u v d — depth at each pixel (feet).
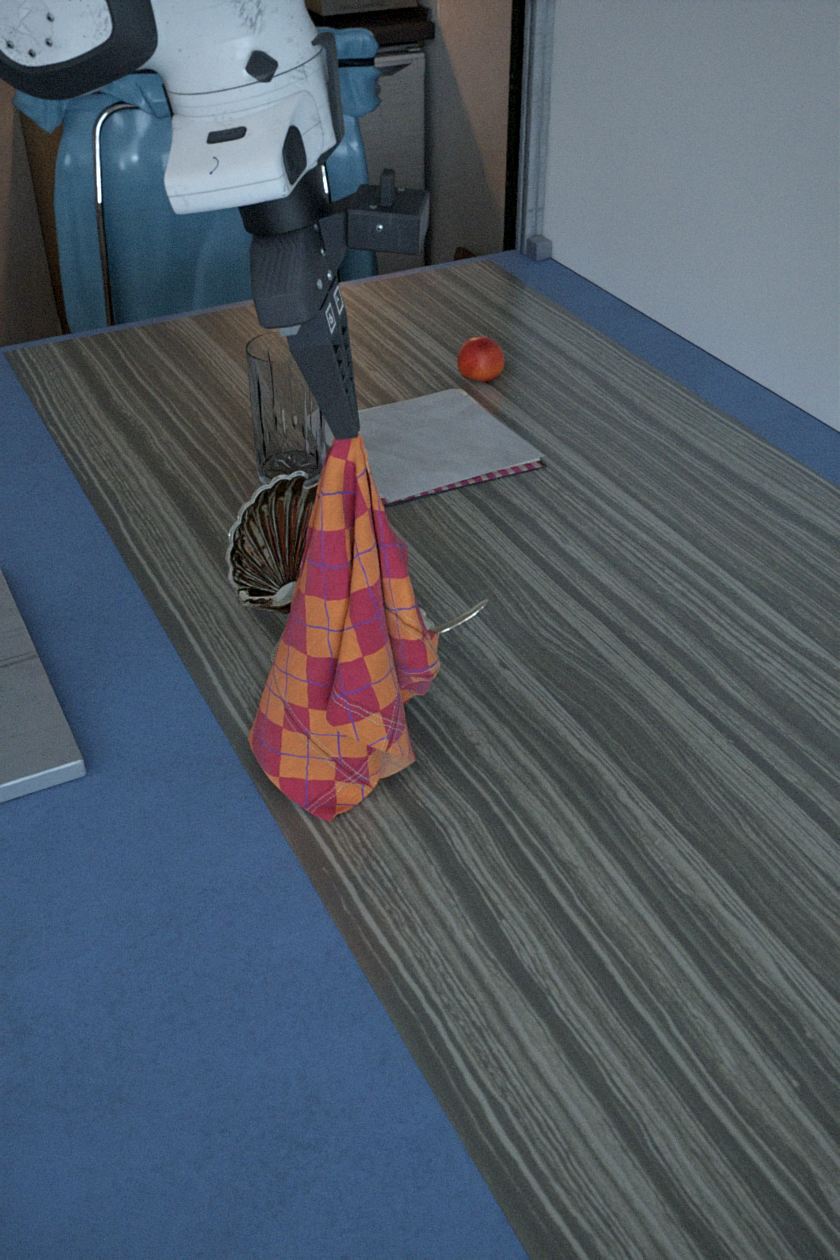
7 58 2.101
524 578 3.895
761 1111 2.430
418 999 2.639
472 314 5.552
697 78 4.837
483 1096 2.456
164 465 4.465
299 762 3.061
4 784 3.091
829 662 3.557
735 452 4.542
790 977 2.684
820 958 2.725
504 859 2.956
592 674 3.514
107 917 2.828
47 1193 2.307
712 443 4.596
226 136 2.093
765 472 4.425
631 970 2.699
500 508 4.229
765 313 4.866
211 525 4.143
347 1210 2.282
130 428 4.690
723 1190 2.302
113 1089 2.479
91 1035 2.579
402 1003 2.631
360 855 2.966
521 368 5.107
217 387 4.967
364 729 2.862
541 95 5.751
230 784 3.173
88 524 4.166
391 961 2.718
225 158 2.066
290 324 2.322
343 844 2.994
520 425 4.709
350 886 2.889
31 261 9.726
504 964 2.712
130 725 3.354
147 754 3.262
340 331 2.529
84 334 5.401
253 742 3.156
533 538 4.079
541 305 5.633
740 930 2.786
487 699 3.426
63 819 3.074
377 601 2.784
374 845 2.992
